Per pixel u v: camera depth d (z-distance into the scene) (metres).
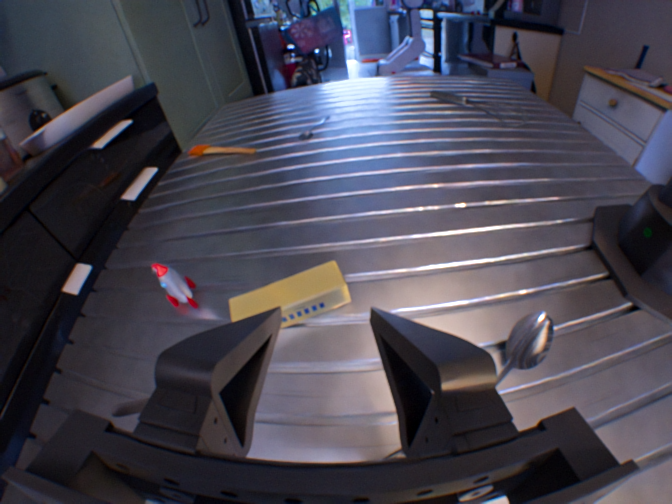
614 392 0.142
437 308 0.247
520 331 0.200
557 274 0.237
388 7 3.456
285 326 0.250
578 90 1.156
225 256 0.334
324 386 0.208
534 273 0.245
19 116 0.345
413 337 0.090
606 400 0.140
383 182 0.387
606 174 0.338
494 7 1.372
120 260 0.359
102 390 0.210
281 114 0.658
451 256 0.280
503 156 0.401
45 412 0.185
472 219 0.313
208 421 0.056
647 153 0.602
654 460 0.098
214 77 0.950
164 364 0.062
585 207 0.295
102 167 0.430
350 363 0.223
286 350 0.235
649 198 0.183
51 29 0.386
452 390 0.063
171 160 0.687
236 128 0.646
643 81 0.580
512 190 0.339
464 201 0.337
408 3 1.593
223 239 0.352
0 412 0.173
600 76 0.704
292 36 2.004
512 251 0.270
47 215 0.300
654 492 0.082
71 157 0.340
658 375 0.134
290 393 0.207
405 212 0.343
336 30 1.981
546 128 0.467
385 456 0.161
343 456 0.165
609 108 0.721
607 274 0.222
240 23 1.139
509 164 0.385
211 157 0.547
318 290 0.237
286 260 0.311
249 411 0.088
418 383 0.099
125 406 0.198
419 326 0.102
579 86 1.136
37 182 0.273
